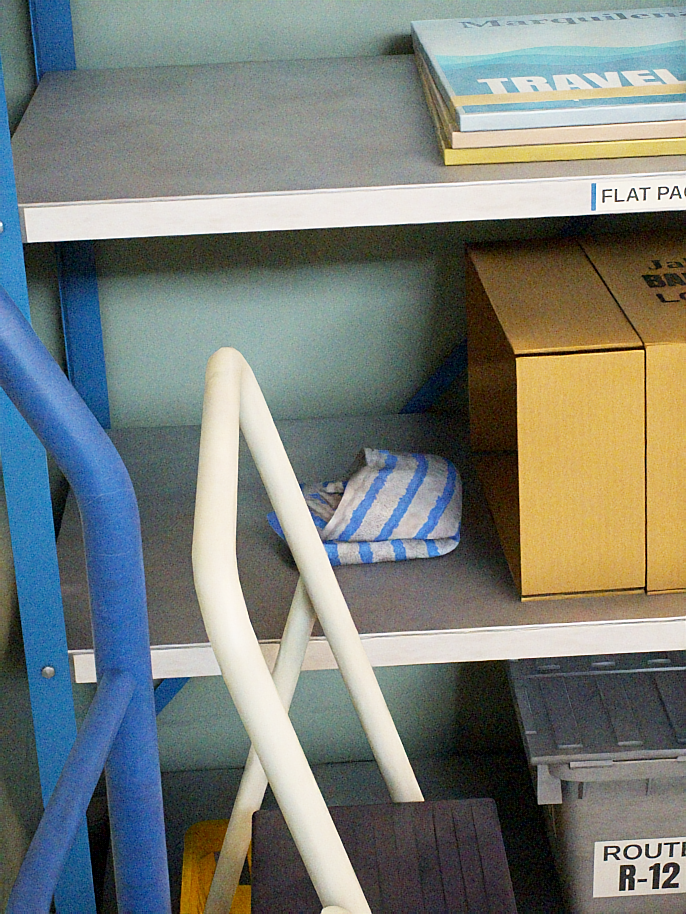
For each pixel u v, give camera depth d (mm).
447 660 1611
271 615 1640
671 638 1612
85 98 1771
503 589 1667
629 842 1843
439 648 1606
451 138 1485
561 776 1787
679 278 1738
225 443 1197
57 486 2093
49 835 710
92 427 786
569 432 1598
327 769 2213
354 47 1915
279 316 2025
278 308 2021
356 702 1515
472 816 1522
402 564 1720
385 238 1996
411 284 2017
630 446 1605
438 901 1422
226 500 1121
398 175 1475
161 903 878
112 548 801
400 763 1538
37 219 1445
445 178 1461
